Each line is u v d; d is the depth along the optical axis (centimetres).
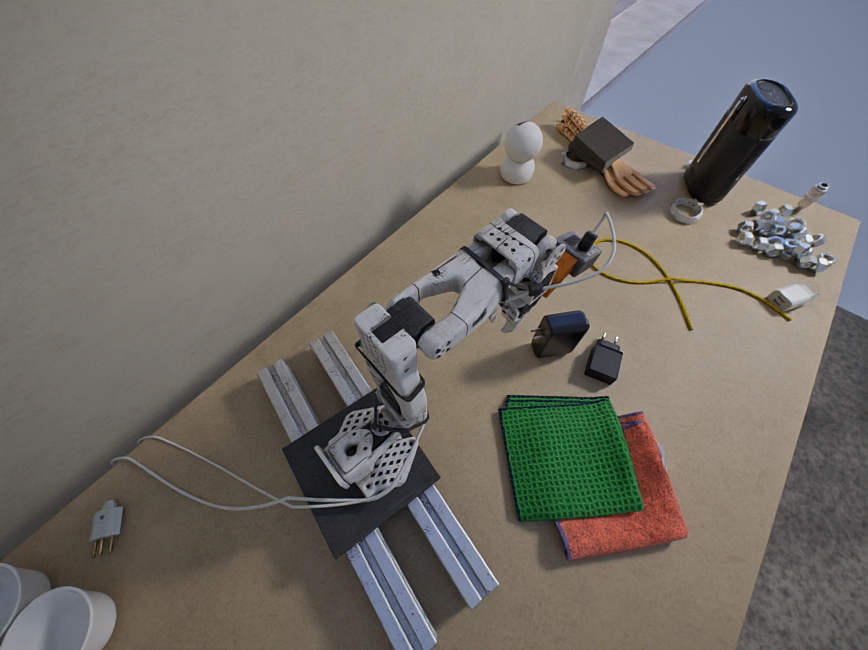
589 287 64.7
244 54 44.8
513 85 97.5
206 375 70.4
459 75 78.2
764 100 59.9
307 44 50.0
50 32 32.1
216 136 47.6
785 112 58.8
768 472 48.5
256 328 73.9
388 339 25.9
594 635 39.9
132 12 35.3
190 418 52.8
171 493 47.6
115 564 43.5
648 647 39.3
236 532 45.2
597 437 48.2
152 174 44.4
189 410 53.4
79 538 45.0
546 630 40.1
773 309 62.0
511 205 75.9
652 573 42.8
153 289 52.7
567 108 86.7
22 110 33.4
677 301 63.0
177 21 38.3
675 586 42.1
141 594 42.0
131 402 60.6
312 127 57.9
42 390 48.6
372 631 40.2
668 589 42.0
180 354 62.9
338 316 61.8
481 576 39.5
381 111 67.1
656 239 70.7
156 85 39.9
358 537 40.9
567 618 40.7
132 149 41.5
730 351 57.9
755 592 106.8
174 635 40.1
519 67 94.8
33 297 42.1
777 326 60.3
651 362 57.0
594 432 48.7
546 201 76.5
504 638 39.8
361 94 61.5
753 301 62.9
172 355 61.7
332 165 65.3
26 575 39.2
